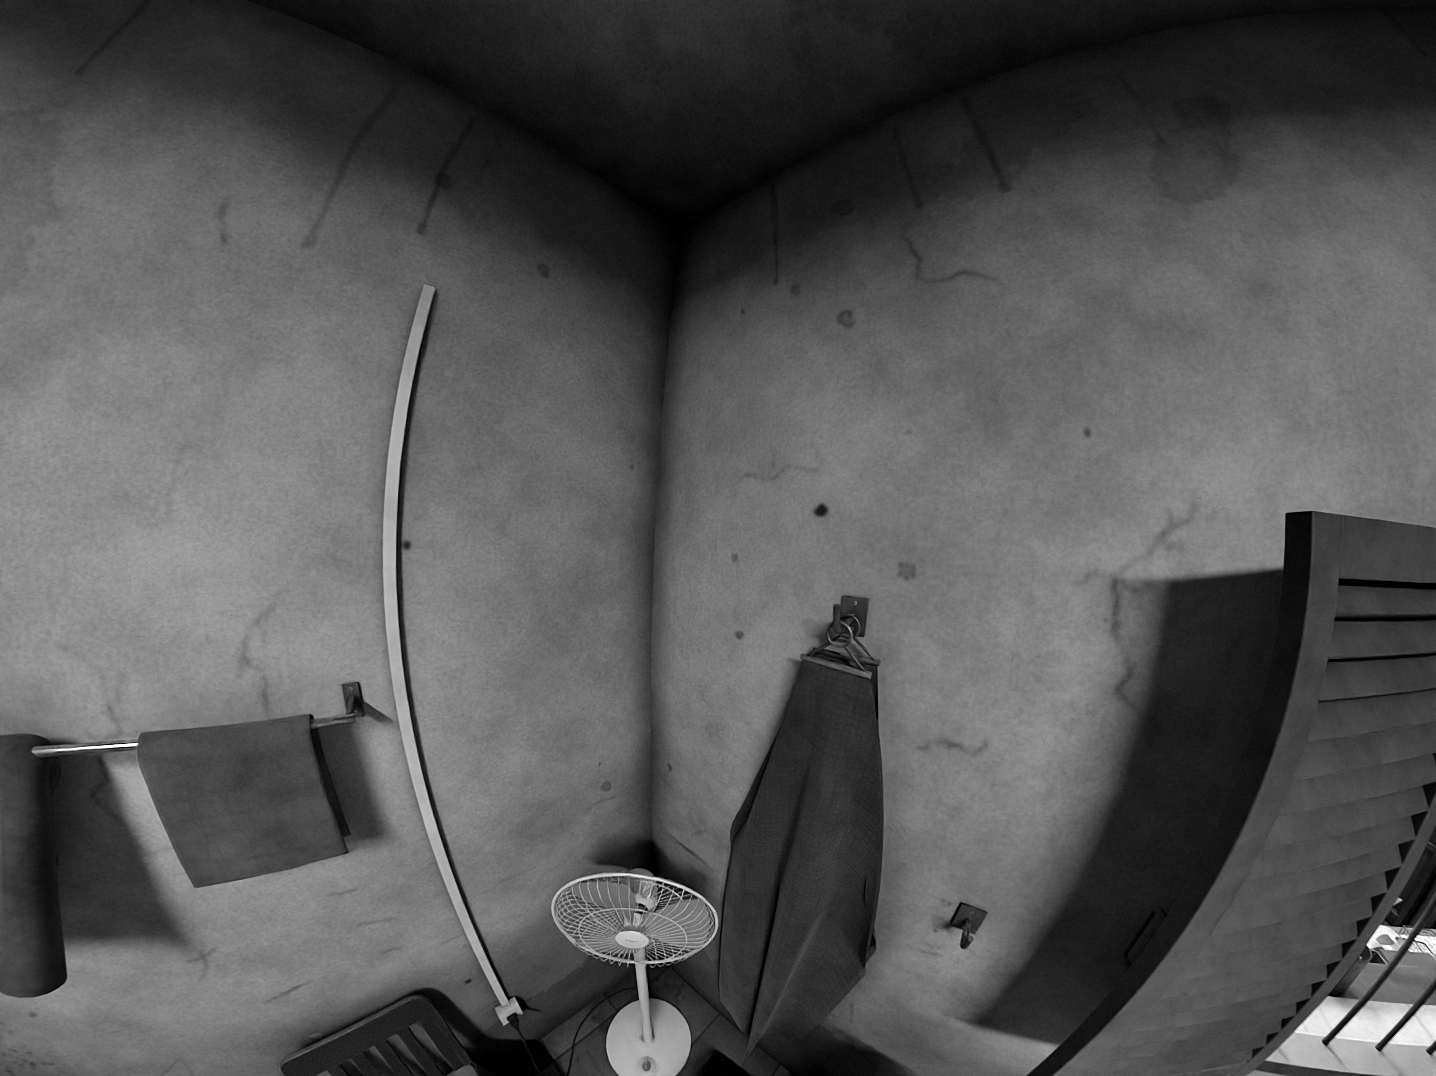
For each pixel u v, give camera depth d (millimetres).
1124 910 203
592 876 546
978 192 384
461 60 307
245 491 293
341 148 270
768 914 585
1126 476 298
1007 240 371
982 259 405
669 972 901
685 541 882
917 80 361
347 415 406
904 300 507
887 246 516
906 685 512
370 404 433
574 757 776
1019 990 258
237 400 267
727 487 791
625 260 805
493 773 613
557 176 609
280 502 336
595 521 819
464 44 277
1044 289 347
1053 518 371
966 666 448
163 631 192
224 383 247
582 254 707
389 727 462
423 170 393
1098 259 282
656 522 963
